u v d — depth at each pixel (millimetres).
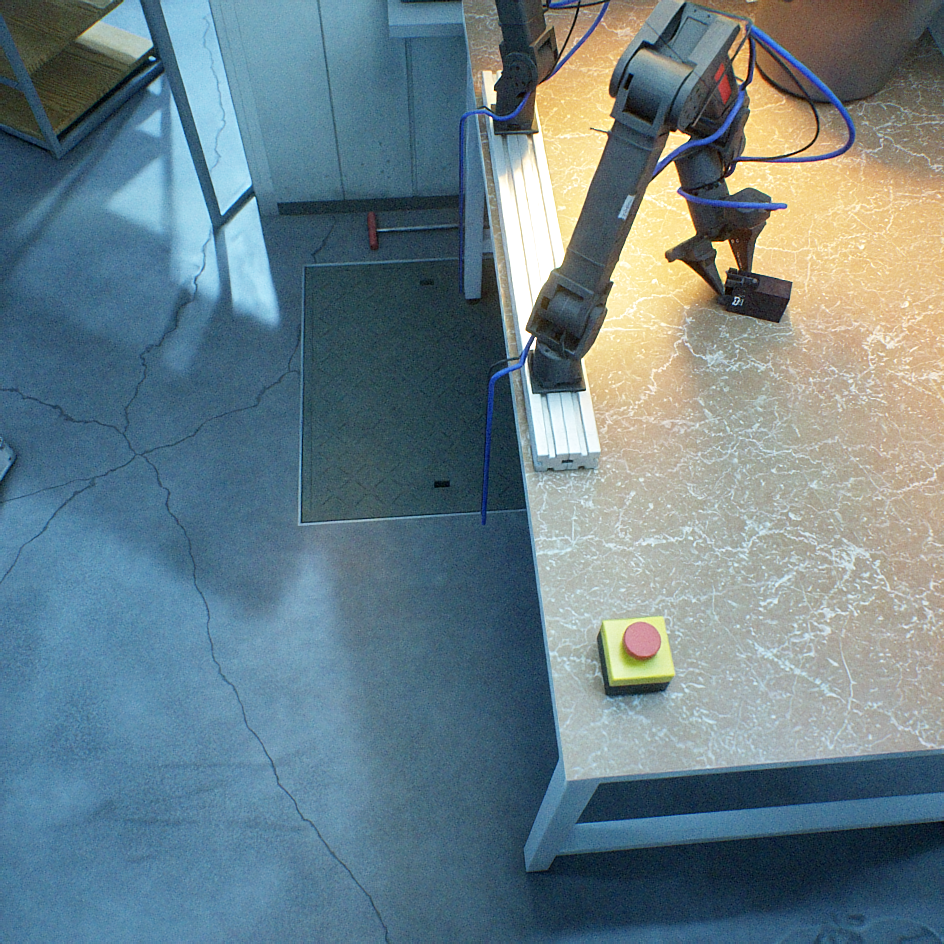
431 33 1813
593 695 1018
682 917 1615
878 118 1538
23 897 1612
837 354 1275
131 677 1820
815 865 1663
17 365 2214
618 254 1068
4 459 2032
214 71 2807
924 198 1440
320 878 1637
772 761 984
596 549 1111
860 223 1409
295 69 2122
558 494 1150
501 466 2094
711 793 1725
